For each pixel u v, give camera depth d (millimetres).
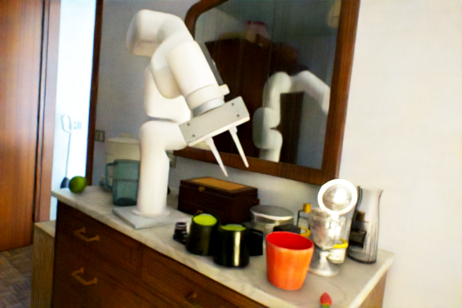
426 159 917
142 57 1754
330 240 757
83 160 3093
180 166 1562
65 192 1274
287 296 649
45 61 2609
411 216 941
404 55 953
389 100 978
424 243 920
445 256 889
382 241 990
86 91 3034
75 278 1203
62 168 2946
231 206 1022
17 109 2474
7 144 2449
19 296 1972
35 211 2689
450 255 882
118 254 1014
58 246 1293
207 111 623
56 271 1307
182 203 1149
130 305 974
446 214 888
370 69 1013
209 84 615
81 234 1097
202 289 784
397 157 964
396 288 966
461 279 867
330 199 720
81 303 1172
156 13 859
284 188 1205
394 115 970
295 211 1176
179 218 1045
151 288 918
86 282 1076
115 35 1921
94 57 2048
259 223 986
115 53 1921
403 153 954
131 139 1381
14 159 2499
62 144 2919
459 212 870
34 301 1752
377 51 1000
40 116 2630
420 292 927
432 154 908
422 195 923
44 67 2609
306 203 1054
